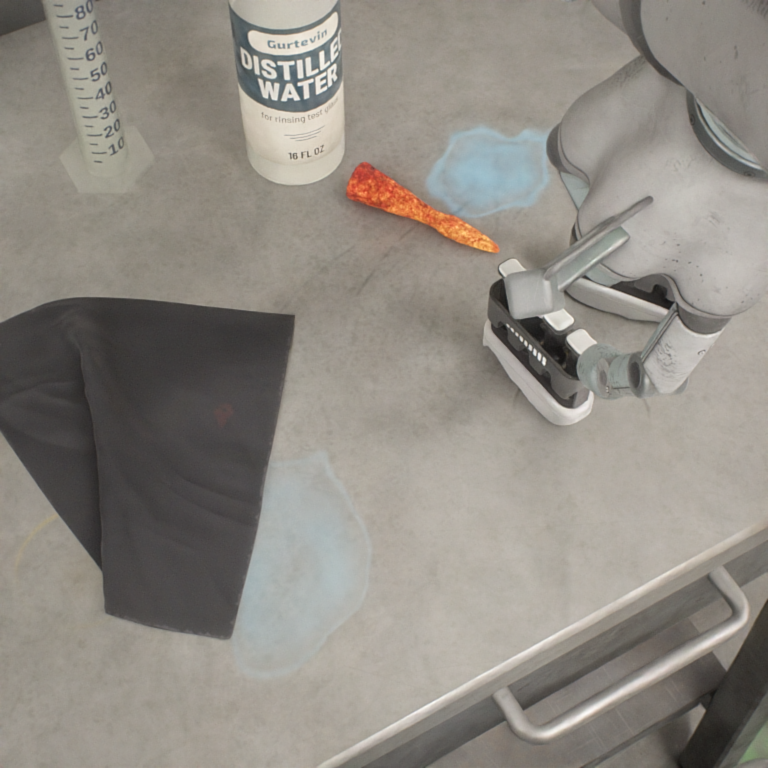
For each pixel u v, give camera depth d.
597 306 0.836
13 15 0.969
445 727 0.806
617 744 1.382
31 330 0.834
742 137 0.312
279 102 0.833
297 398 0.807
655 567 0.744
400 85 0.949
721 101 0.317
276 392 0.806
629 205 0.539
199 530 0.752
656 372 0.614
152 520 0.749
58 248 0.872
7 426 0.796
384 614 0.730
